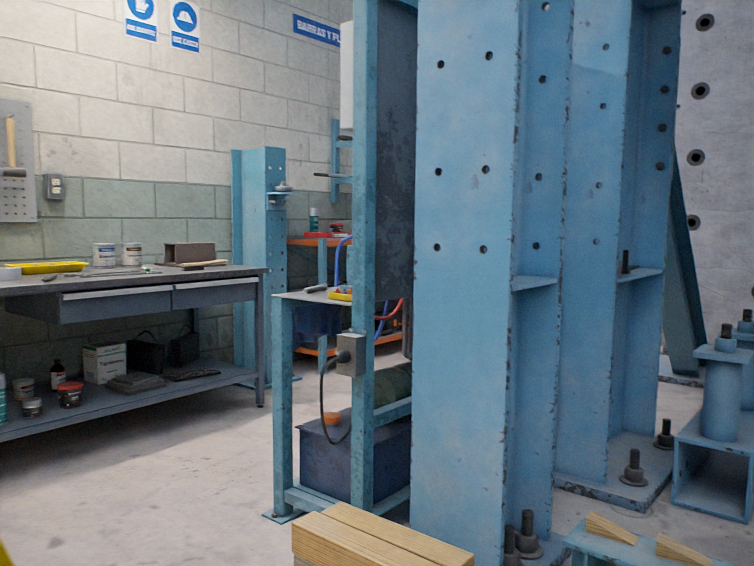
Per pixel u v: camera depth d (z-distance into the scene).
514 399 1.874
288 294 2.000
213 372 3.131
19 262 2.850
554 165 1.737
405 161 1.895
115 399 2.707
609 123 2.125
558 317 1.771
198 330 3.587
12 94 2.772
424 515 1.732
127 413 3.137
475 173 1.542
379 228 1.820
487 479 1.592
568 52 1.686
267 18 3.876
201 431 2.884
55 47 2.900
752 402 2.463
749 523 2.051
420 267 1.672
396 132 1.848
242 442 2.748
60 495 2.211
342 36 1.754
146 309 2.688
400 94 1.849
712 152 4.620
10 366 2.855
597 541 1.547
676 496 2.197
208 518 2.052
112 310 2.566
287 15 4.003
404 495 2.015
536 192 1.777
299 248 4.256
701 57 4.615
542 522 1.850
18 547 1.862
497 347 1.543
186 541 1.905
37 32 2.834
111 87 3.126
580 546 1.522
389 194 1.845
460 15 1.533
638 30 2.567
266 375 3.636
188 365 3.338
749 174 4.481
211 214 3.661
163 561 1.794
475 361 1.586
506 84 1.470
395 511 2.113
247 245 3.772
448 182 1.594
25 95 2.815
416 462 1.735
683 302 3.337
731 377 2.077
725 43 4.510
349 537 1.593
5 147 2.751
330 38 4.324
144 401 2.717
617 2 2.076
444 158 1.596
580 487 2.246
